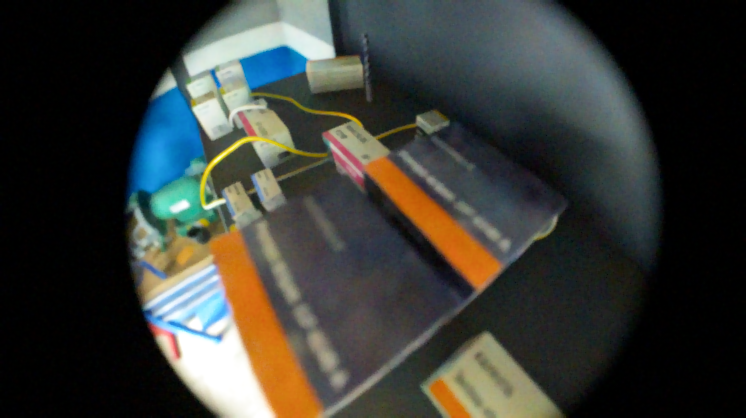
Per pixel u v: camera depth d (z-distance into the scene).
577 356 0.225
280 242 0.174
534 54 0.283
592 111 0.262
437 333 0.245
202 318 1.428
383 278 0.158
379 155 0.325
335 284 0.156
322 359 0.129
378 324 0.141
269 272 0.159
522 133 0.362
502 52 0.317
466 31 0.343
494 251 0.171
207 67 0.947
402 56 0.489
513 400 0.164
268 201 0.311
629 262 0.290
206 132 0.459
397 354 0.131
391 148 0.423
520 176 0.217
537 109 0.322
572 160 0.316
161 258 0.937
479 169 0.222
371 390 0.213
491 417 0.157
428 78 0.464
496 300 0.266
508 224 0.185
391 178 0.214
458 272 0.165
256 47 1.029
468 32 0.342
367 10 0.493
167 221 0.991
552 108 0.303
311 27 0.794
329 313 0.145
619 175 0.269
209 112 0.405
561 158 0.328
